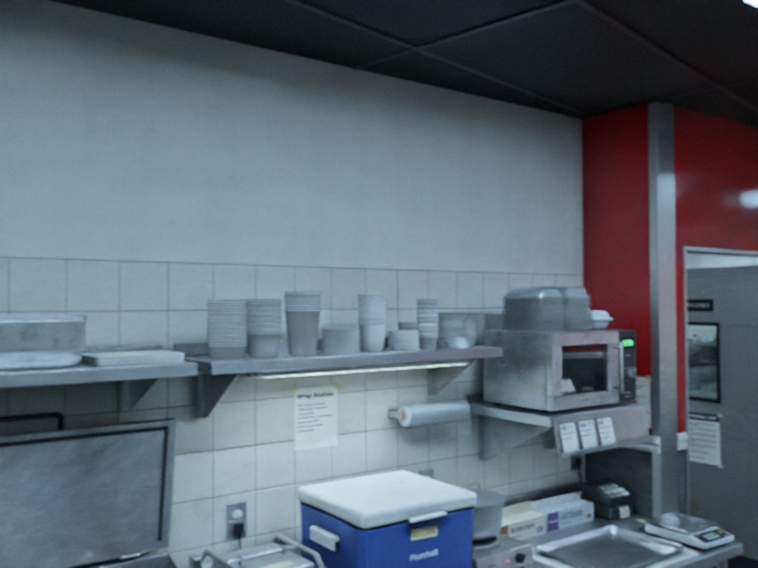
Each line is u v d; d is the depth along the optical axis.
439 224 2.979
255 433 2.481
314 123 2.644
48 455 1.993
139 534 2.176
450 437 2.988
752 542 3.920
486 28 2.336
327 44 2.493
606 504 3.133
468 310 3.061
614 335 2.935
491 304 3.140
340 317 2.691
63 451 2.015
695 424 4.191
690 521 2.919
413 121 2.911
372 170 2.789
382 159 2.818
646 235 3.222
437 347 2.738
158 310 2.297
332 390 2.663
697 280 4.194
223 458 2.412
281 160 2.562
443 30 2.370
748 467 3.943
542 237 3.336
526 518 2.920
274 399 2.526
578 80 2.903
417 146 2.920
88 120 2.186
